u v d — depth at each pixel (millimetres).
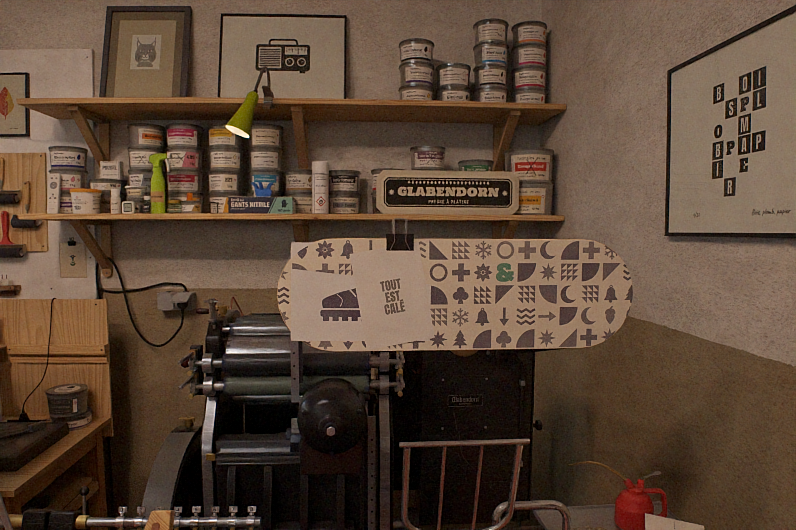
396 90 2234
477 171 1984
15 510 1465
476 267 815
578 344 833
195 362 1380
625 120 1548
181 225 2211
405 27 2220
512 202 1998
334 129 2228
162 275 2219
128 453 2257
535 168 2007
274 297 2256
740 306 1071
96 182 2034
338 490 1311
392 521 1431
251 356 1380
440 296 814
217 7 2164
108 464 2254
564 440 2013
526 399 1531
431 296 813
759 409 1012
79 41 2136
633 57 1494
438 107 1976
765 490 988
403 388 1454
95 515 1987
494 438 1532
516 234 2306
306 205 2084
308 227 2241
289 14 2166
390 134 2244
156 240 2209
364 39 2212
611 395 1638
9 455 1542
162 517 837
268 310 2257
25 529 939
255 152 2071
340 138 2232
